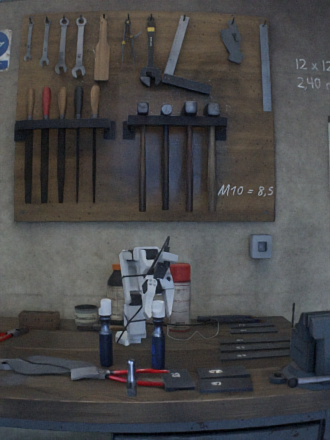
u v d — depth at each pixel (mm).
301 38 1523
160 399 868
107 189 1491
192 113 1353
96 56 1426
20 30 1467
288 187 1542
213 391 898
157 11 1474
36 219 1482
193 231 1530
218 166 1508
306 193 1547
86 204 1489
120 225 1516
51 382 939
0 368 993
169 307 1052
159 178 1499
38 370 993
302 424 1000
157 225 1523
